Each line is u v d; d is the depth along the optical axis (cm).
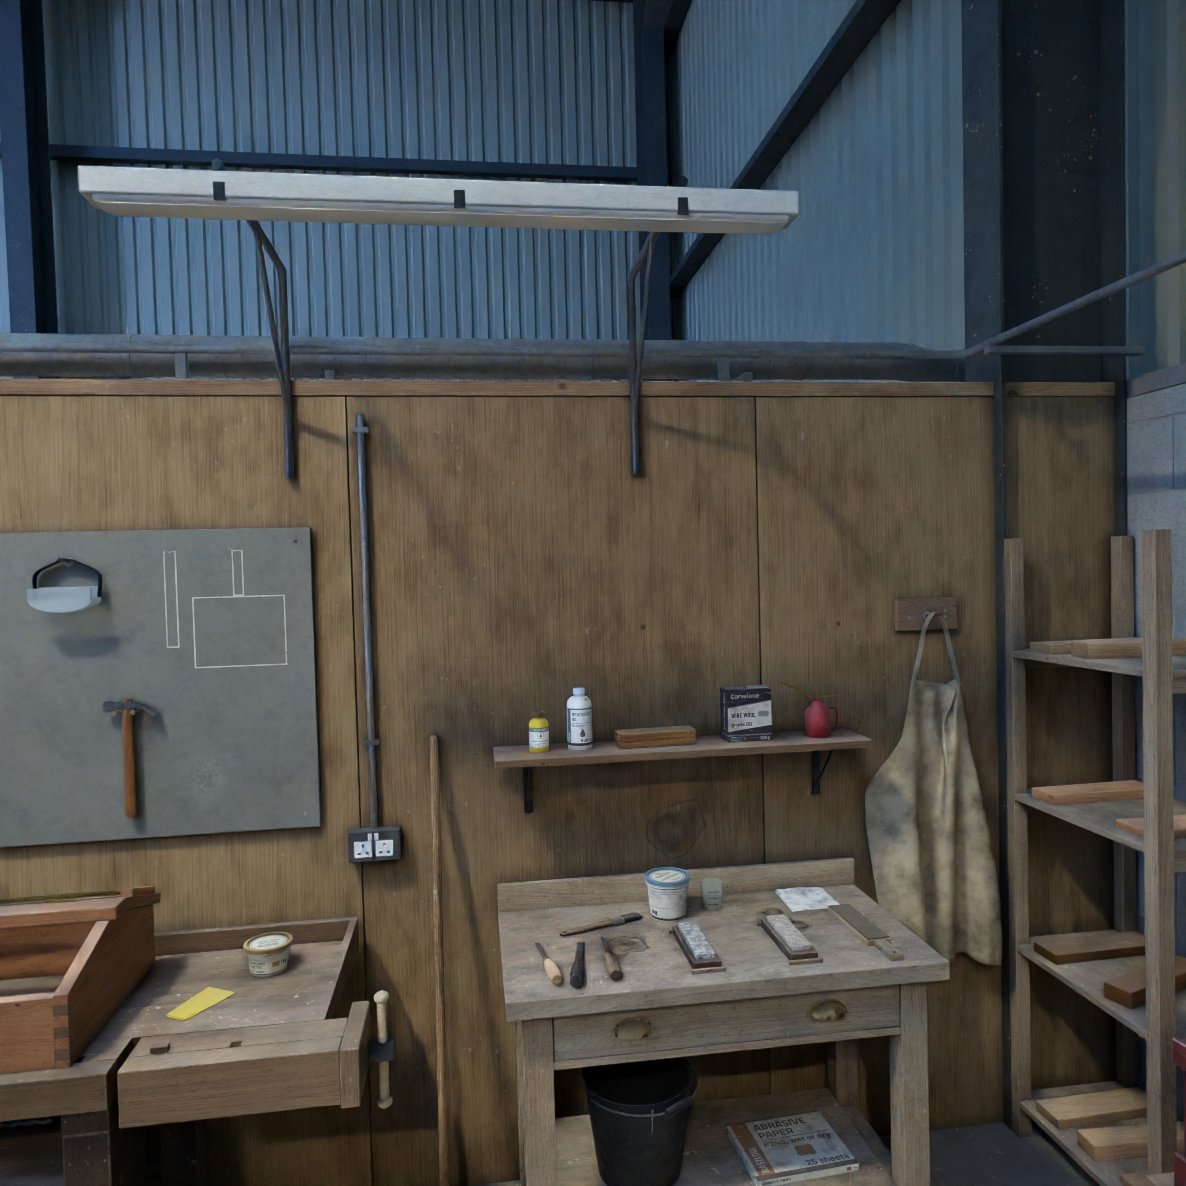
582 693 251.4
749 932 237.2
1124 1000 235.9
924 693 271.4
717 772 268.5
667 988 207.1
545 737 248.4
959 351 279.8
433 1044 258.8
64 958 218.3
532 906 256.7
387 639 253.8
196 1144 231.0
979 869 271.5
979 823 271.8
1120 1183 239.7
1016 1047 277.1
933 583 276.5
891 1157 238.9
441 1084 237.9
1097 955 263.2
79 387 240.3
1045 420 280.3
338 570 251.4
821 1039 217.4
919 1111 221.0
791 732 268.5
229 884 249.6
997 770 281.2
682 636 265.8
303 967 218.7
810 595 271.1
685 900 247.2
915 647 276.3
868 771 275.2
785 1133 243.9
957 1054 281.9
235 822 247.5
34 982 214.8
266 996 204.1
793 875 267.5
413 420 253.2
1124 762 279.0
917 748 271.1
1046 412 280.3
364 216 189.7
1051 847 284.6
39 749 240.0
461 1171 260.9
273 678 247.9
